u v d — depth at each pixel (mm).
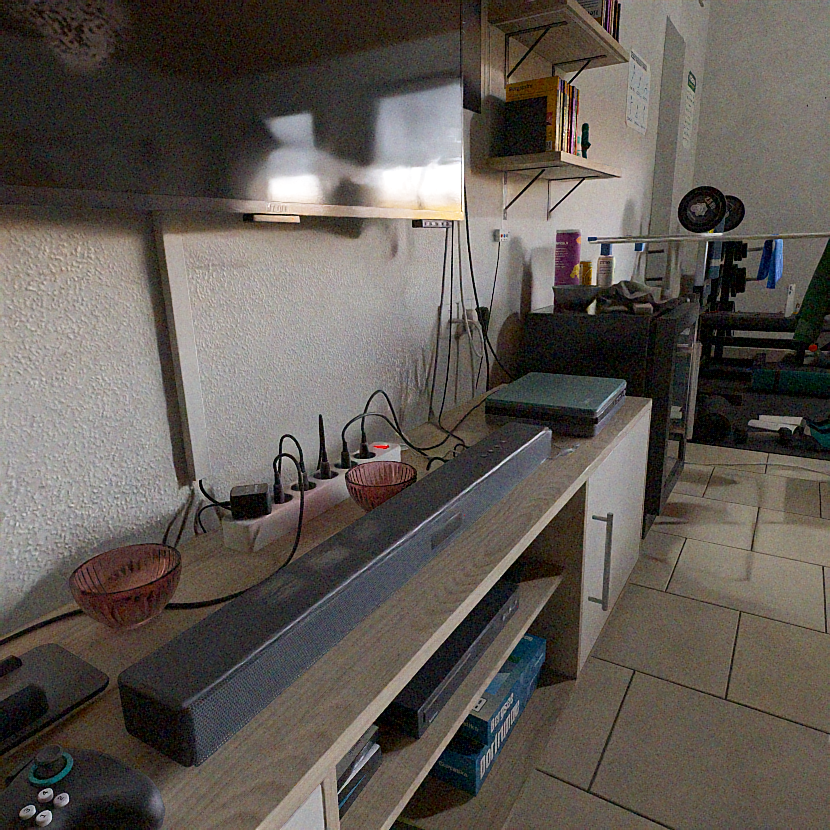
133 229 789
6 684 569
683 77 3615
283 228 1012
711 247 3582
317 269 1095
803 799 1012
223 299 924
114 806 415
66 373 738
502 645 928
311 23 860
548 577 1110
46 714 531
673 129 3531
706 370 3895
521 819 985
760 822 974
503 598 967
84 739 513
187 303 849
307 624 564
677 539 1866
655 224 3437
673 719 1178
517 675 1025
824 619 1472
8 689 515
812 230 4045
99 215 749
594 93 2283
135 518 840
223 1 734
